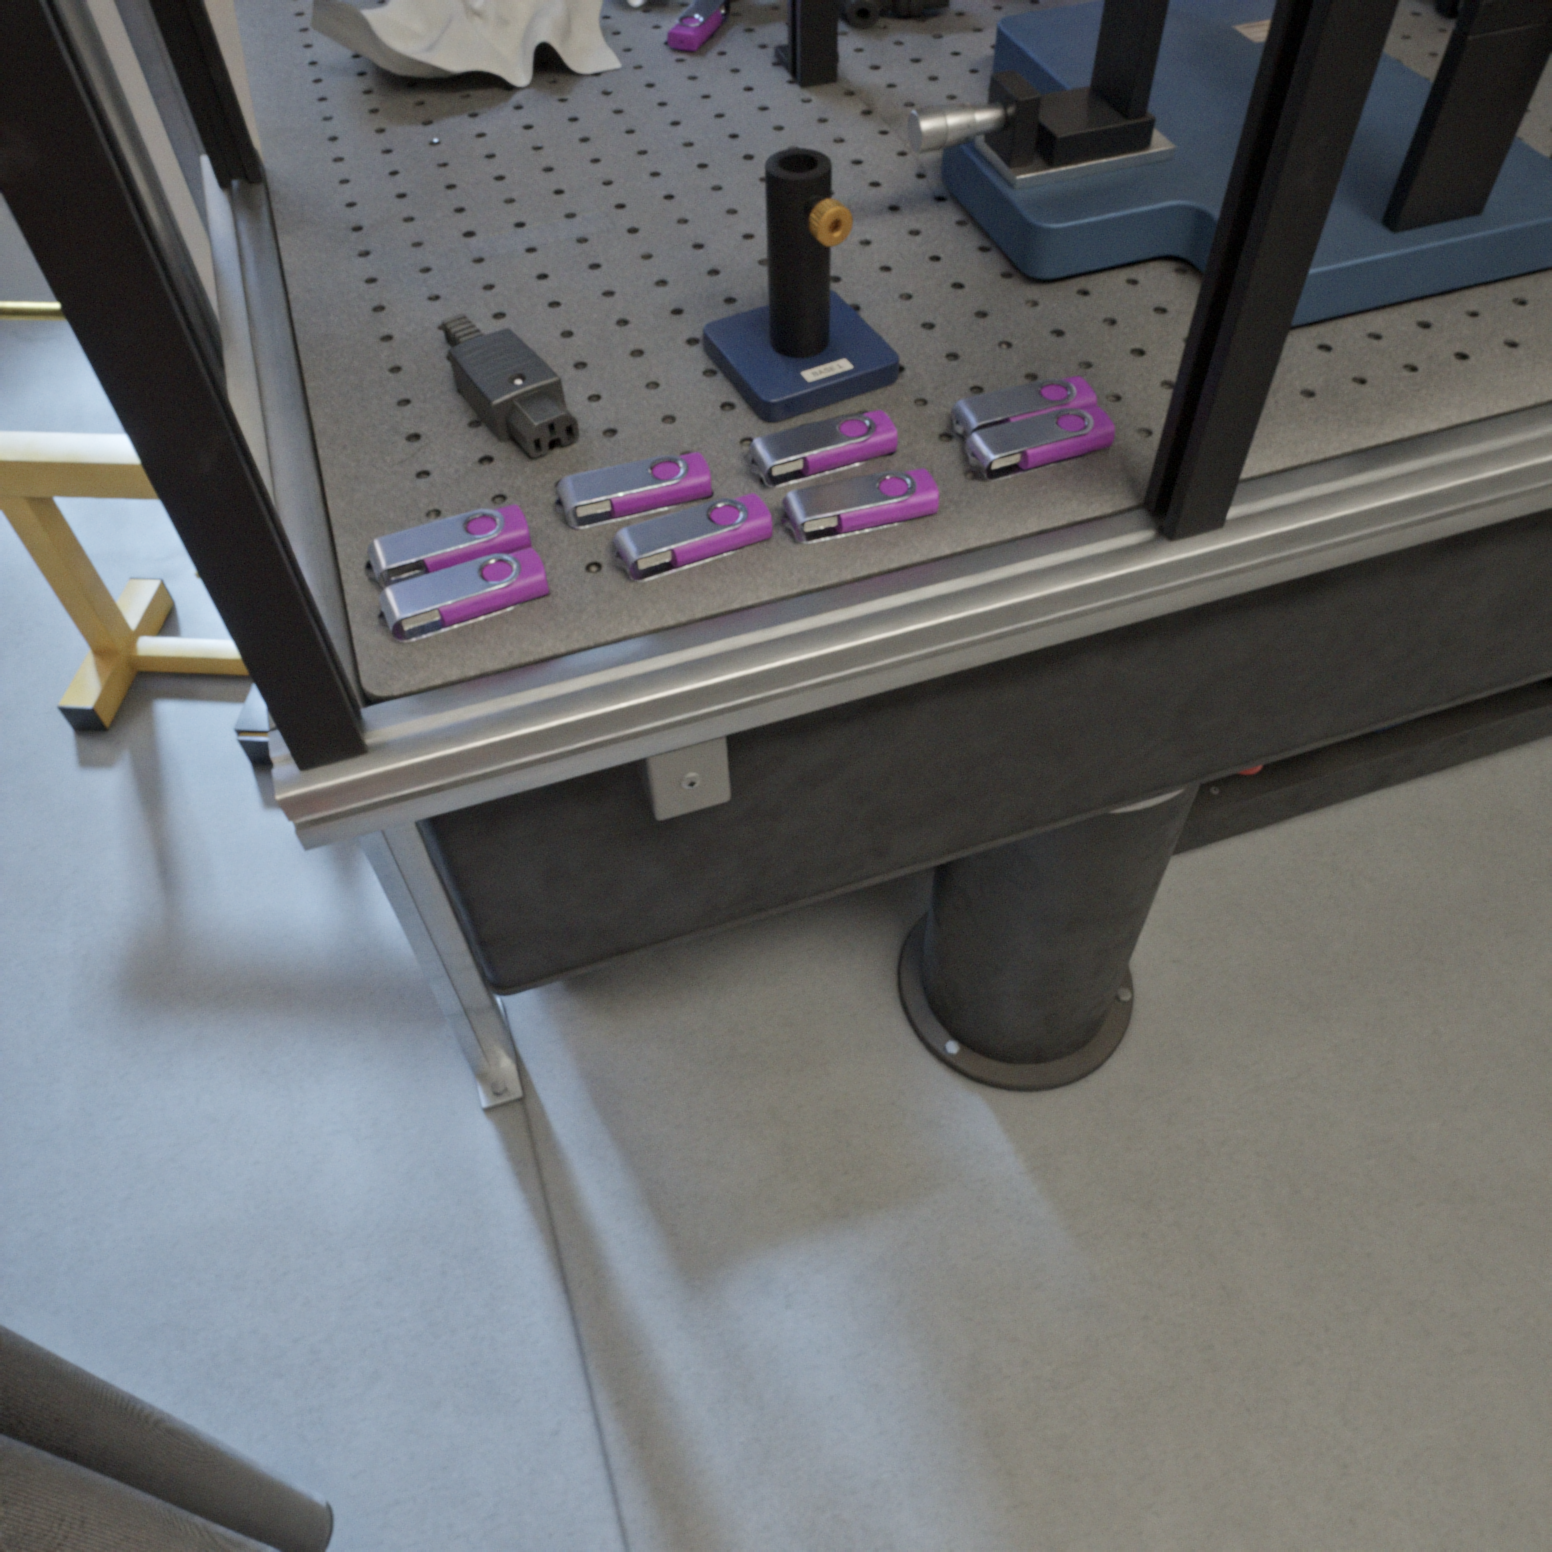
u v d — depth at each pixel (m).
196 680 1.653
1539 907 1.403
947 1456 1.073
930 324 0.548
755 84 0.697
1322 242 0.527
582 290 0.568
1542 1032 1.308
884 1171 1.228
